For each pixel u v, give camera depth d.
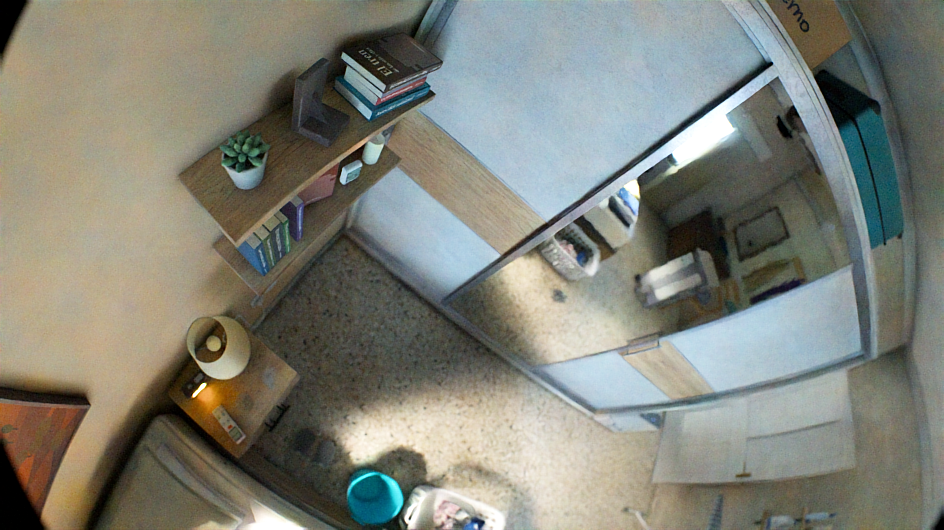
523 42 0.773
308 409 1.383
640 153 0.854
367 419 1.531
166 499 0.391
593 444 2.237
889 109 0.508
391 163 1.086
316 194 0.838
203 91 0.342
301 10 0.407
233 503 0.609
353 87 0.666
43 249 0.133
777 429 1.663
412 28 0.805
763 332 1.041
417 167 1.298
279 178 0.520
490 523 1.425
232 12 0.282
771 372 1.162
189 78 0.296
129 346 0.428
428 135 1.154
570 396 2.217
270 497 0.789
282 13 0.375
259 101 0.499
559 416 2.194
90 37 0.095
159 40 0.199
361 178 0.994
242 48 0.357
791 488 1.246
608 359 1.689
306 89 0.494
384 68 0.623
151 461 0.433
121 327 0.381
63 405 0.173
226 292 0.879
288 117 0.577
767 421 1.809
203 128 0.397
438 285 1.910
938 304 0.445
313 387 1.450
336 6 0.476
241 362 0.738
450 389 1.871
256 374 0.935
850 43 0.509
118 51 0.147
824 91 0.593
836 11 0.330
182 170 0.404
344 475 1.315
